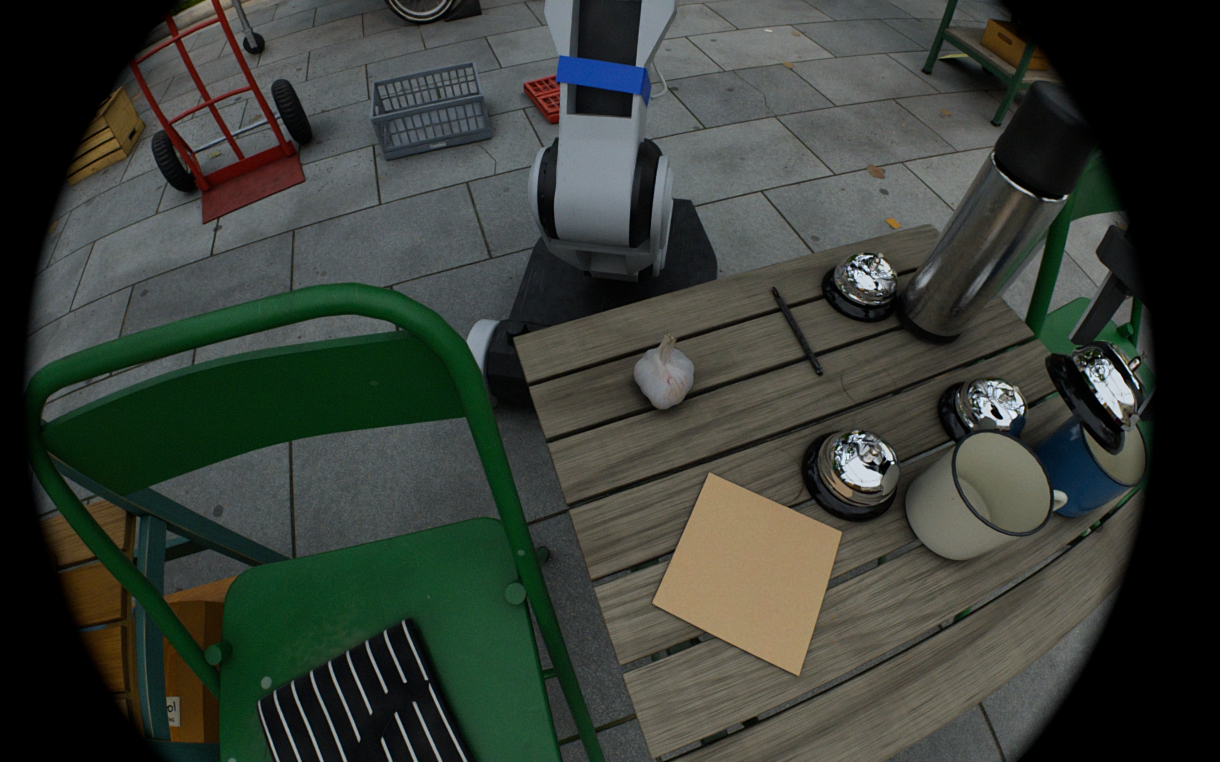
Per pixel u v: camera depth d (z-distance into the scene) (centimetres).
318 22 260.8
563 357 50.5
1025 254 38.7
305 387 38.0
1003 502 37.9
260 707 45.1
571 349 51.0
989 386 41.7
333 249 149.5
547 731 45.2
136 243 159.4
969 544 34.7
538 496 105.3
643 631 36.8
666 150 170.0
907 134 174.9
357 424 43.7
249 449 43.4
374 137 183.3
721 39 219.5
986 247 39.0
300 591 52.6
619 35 59.3
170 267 150.4
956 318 46.0
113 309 142.0
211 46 263.1
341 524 103.3
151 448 38.3
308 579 53.4
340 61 225.5
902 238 58.4
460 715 46.1
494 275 140.4
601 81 57.8
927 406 45.9
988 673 33.3
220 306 139.2
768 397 47.1
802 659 34.9
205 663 46.9
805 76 199.0
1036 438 43.5
